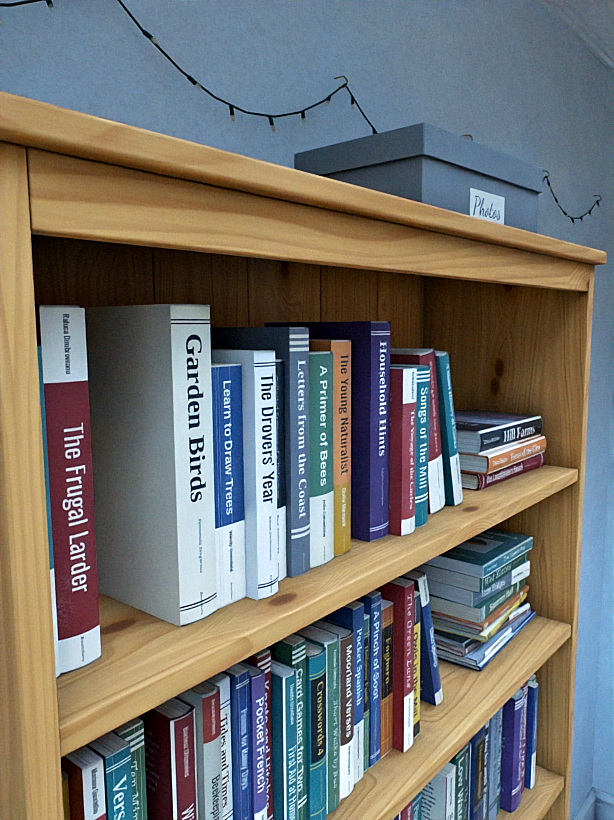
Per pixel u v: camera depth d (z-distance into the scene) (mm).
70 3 694
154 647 484
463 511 833
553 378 1086
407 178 764
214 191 442
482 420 1040
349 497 682
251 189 457
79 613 450
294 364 593
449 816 890
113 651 479
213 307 832
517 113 1541
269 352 553
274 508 569
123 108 751
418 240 642
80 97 710
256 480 553
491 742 1000
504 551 1025
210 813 547
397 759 766
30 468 358
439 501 828
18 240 344
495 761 1016
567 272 958
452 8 1283
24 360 351
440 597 1016
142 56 765
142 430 522
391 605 759
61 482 433
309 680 636
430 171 761
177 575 512
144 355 511
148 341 506
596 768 2454
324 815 667
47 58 679
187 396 501
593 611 2312
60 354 425
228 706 566
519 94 1541
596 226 2028
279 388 587
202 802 546
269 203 483
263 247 481
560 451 1091
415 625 785
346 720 693
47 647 374
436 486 820
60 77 692
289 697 607
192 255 800
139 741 496
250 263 875
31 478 359
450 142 778
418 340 1215
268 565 568
